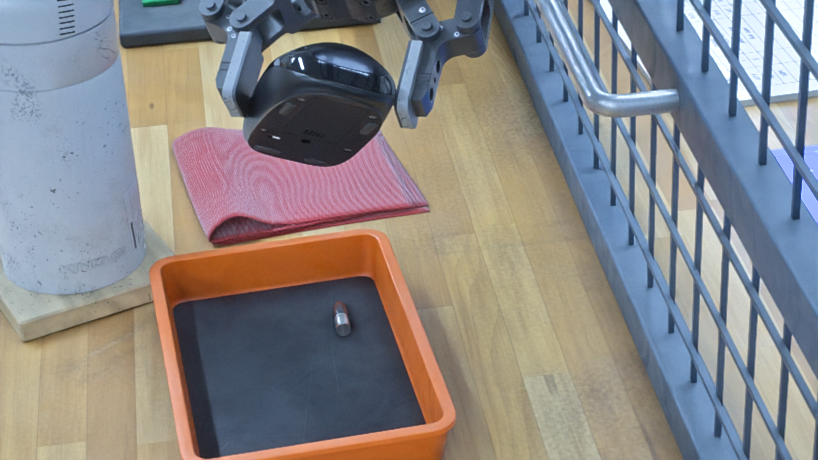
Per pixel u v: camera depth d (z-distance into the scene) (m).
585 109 1.426
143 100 1.471
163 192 1.347
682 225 1.278
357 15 0.953
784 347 0.882
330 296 1.210
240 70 0.927
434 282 1.231
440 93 1.459
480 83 1.470
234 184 1.327
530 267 1.242
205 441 1.087
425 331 1.184
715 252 1.247
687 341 1.066
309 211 1.305
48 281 1.206
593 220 1.244
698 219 1.024
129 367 1.165
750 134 0.920
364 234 1.220
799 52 0.805
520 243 1.267
